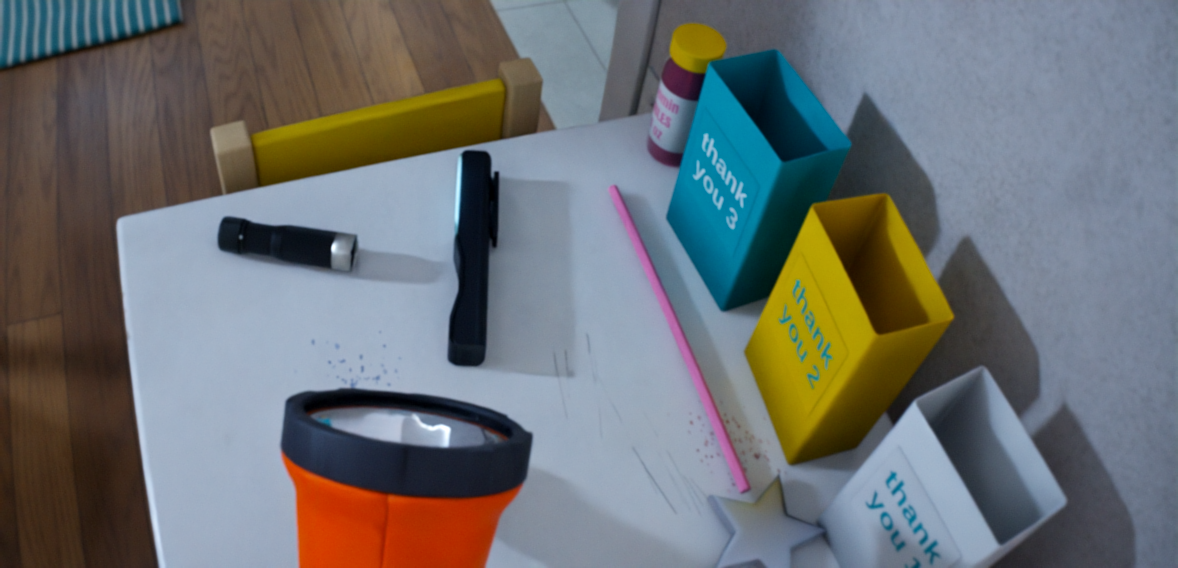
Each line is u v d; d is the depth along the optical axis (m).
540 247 0.685
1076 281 0.448
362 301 0.652
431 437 0.421
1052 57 0.435
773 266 0.628
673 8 0.875
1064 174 0.445
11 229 1.316
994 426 0.450
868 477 0.490
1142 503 0.407
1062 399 0.470
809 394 0.542
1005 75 0.476
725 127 0.588
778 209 0.573
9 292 1.248
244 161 0.721
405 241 0.685
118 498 1.072
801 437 0.558
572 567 0.539
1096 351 0.438
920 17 0.540
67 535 1.037
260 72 1.528
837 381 0.508
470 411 0.420
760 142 0.553
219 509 0.555
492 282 0.665
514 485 0.362
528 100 0.777
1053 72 0.437
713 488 0.571
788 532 0.540
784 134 0.618
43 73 1.525
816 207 0.520
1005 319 0.515
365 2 1.644
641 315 0.651
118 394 1.159
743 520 0.545
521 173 0.728
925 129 0.561
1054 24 0.428
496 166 0.731
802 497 0.567
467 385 0.614
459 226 0.660
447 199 0.710
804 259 0.532
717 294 0.652
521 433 0.380
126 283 0.655
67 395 1.154
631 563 0.541
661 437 0.593
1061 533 0.477
